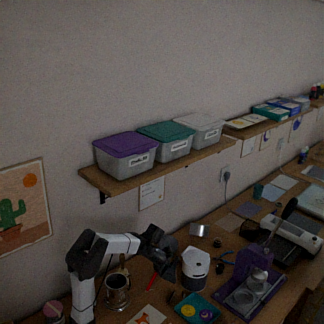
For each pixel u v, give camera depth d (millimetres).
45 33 849
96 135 1107
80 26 916
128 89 1136
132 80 1134
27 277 1097
